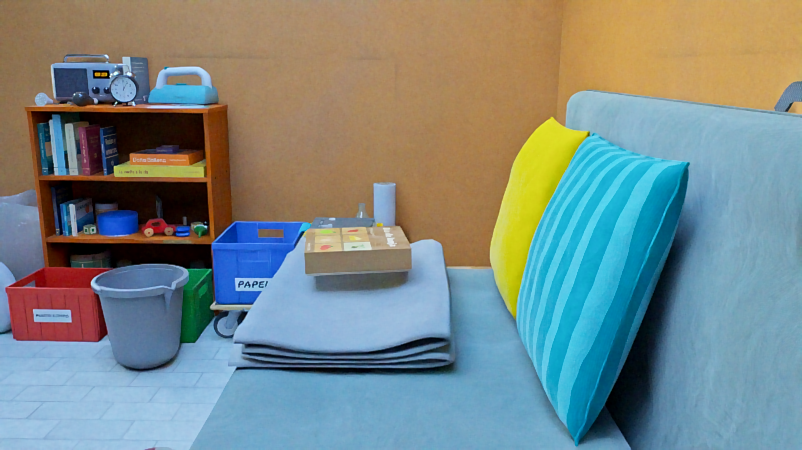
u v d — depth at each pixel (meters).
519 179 1.491
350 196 2.818
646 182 0.896
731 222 0.822
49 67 2.702
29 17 2.658
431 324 1.187
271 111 2.738
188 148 2.732
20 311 2.333
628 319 0.928
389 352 1.187
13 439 1.744
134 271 2.247
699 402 0.848
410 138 2.761
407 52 2.683
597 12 2.161
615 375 0.950
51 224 2.596
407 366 1.180
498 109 2.733
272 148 2.773
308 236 1.539
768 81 1.132
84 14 2.655
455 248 2.868
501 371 1.214
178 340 2.184
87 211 2.667
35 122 2.476
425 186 2.807
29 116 2.450
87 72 2.552
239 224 2.604
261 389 1.119
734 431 0.768
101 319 2.371
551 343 1.006
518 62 2.690
